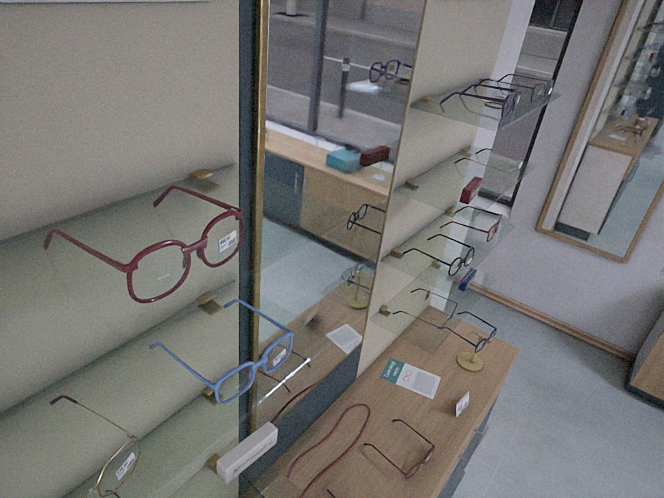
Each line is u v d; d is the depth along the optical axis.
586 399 2.591
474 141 1.535
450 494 1.806
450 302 3.210
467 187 1.090
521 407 2.498
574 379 2.711
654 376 2.496
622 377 2.763
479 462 2.196
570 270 2.900
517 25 1.430
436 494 1.326
